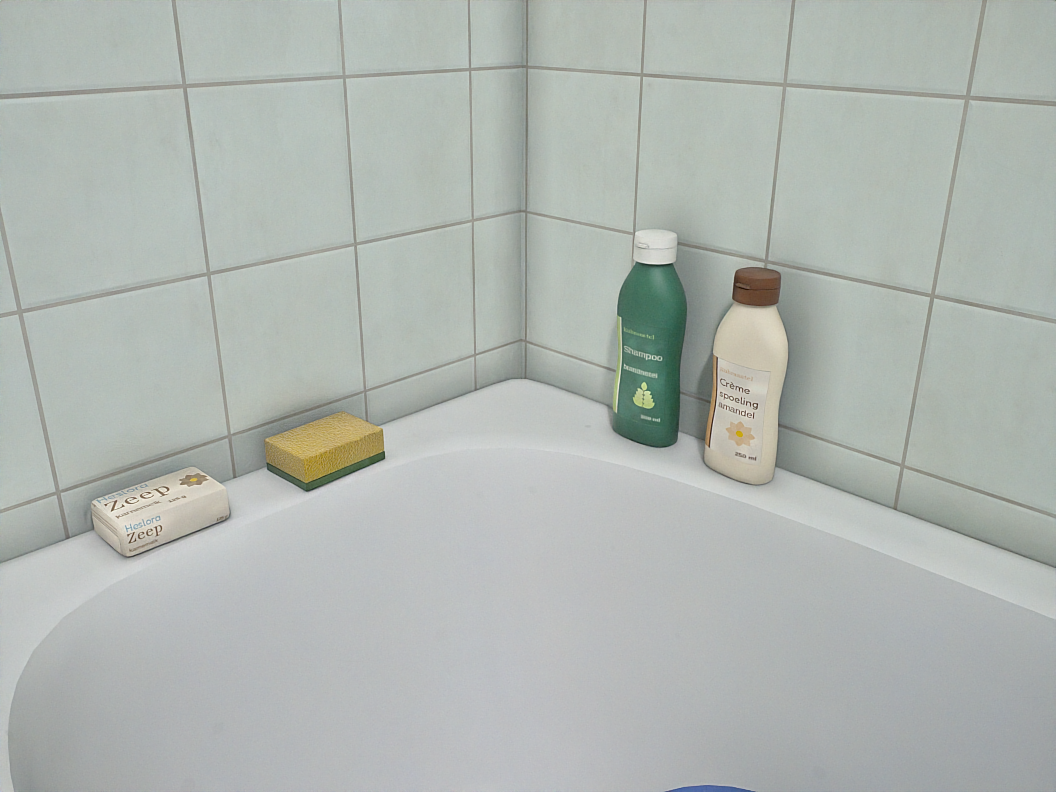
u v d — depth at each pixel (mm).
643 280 876
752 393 828
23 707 607
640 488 899
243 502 823
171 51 723
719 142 846
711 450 879
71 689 671
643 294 879
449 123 936
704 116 849
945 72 697
